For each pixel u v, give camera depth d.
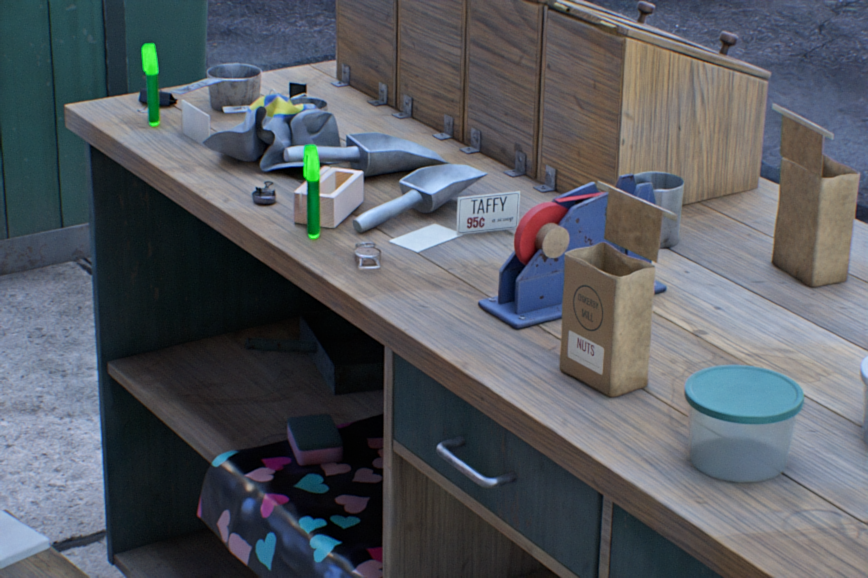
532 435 2.094
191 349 3.197
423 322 2.298
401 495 2.437
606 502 2.042
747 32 6.589
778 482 1.966
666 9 6.829
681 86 2.586
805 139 2.370
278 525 2.712
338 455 2.852
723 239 2.555
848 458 2.015
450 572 2.528
